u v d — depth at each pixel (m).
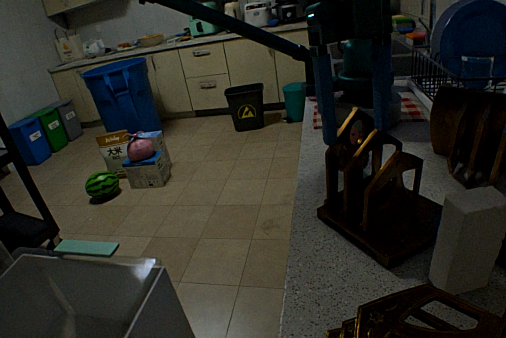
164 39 3.648
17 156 1.457
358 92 0.606
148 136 2.332
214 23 0.548
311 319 0.286
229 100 2.772
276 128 2.873
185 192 2.138
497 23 0.615
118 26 3.686
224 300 1.312
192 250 1.617
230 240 1.637
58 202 2.310
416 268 0.313
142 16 3.570
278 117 3.114
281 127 2.874
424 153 0.507
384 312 0.207
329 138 0.344
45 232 1.627
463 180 0.426
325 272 0.331
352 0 0.268
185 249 1.632
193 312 1.282
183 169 2.449
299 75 3.013
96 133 3.658
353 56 0.574
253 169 2.265
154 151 2.305
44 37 3.460
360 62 0.571
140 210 2.031
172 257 1.594
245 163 2.367
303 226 0.401
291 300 0.308
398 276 0.310
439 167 0.465
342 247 0.359
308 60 0.612
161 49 3.128
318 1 0.299
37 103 3.387
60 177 2.715
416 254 0.329
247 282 1.377
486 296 0.267
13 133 2.905
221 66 3.122
